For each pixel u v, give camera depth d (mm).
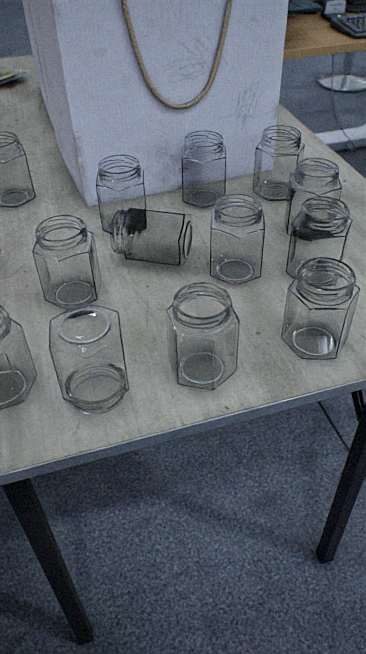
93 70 742
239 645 1095
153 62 763
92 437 548
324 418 1505
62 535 1269
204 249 784
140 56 745
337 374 605
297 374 606
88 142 805
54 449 538
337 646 1091
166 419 563
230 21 766
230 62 804
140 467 1399
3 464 526
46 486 1363
